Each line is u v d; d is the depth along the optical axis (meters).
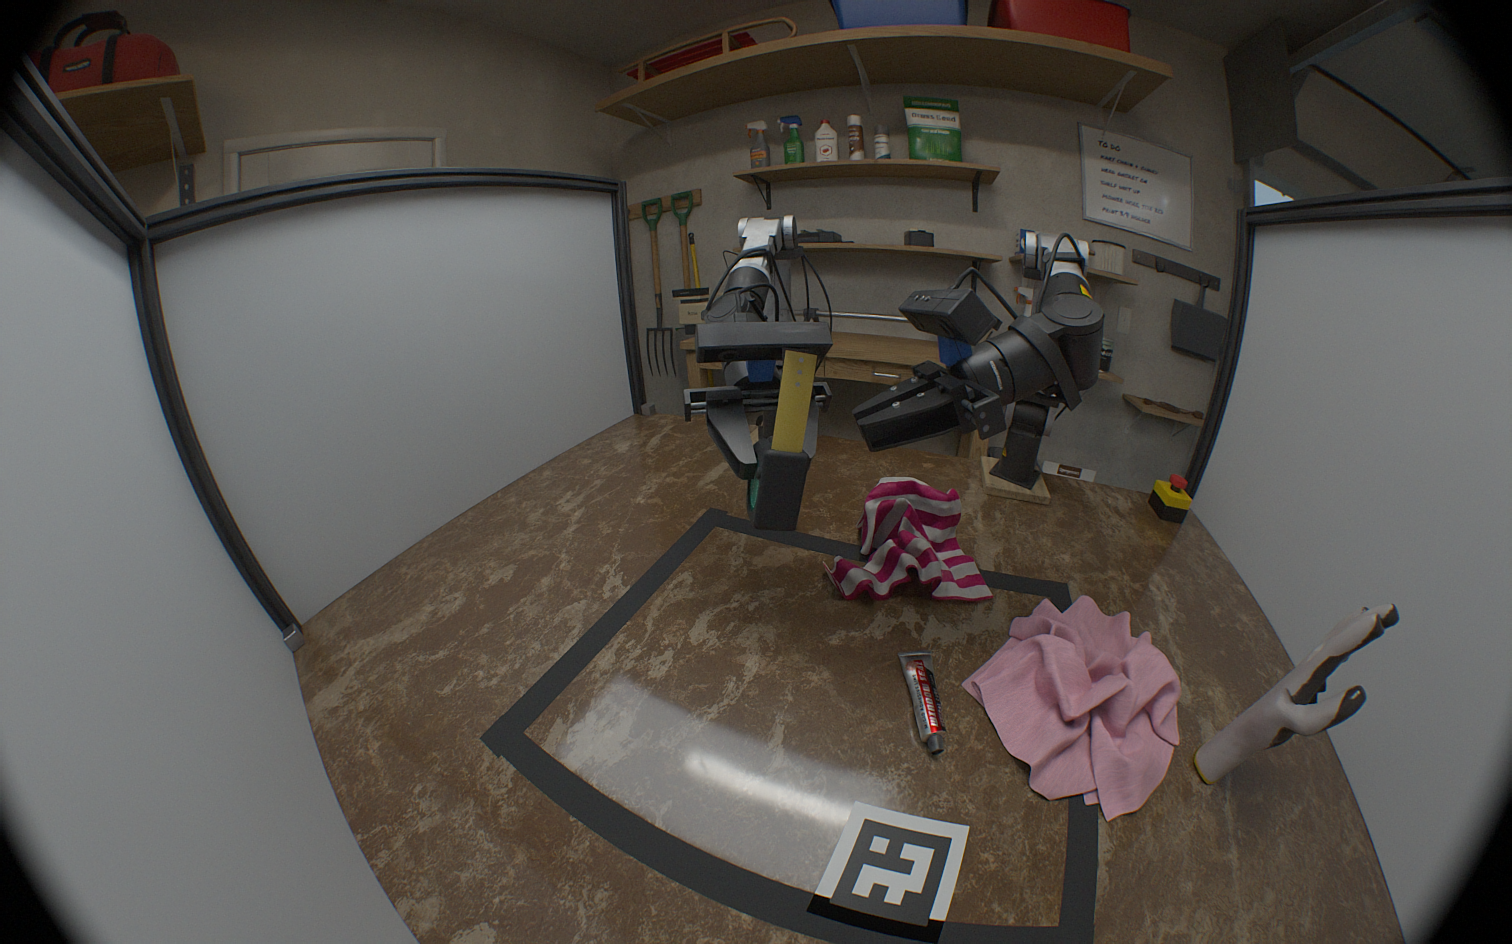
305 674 0.241
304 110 0.354
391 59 0.516
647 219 1.836
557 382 0.791
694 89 1.211
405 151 0.792
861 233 1.501
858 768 0.249
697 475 0.719
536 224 0.631
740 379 0.379
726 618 0.416
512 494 0.676
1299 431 0.182
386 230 0.366
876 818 0.206
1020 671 0.286
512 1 0.665
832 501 0.621
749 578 0.474
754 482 0.346
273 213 0.186
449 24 0.610
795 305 1.785
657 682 0.339
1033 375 0.250
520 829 0.185
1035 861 0.135
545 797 0.217
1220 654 0.207
